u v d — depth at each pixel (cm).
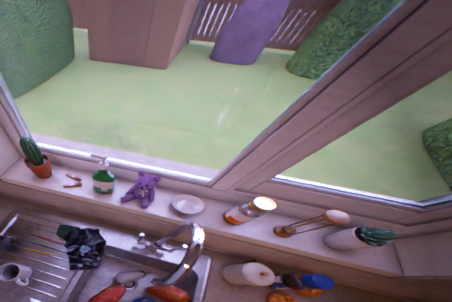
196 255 25.3
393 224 43.0
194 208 51.5
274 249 49.0
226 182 46.0
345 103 24.9
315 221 39.4
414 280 42.3
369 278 48.3
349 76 22.3
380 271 44.3
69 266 60.0
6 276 53.1
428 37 18.2
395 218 42.0
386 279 46.0
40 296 55.3
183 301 54.3
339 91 23.9
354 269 46.3
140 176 45.3
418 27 17.8
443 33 17.8
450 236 39.5
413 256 43.1
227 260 60.8
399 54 19.7
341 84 23.2
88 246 58.8
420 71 20.8
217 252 62.2
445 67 20.1
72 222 67.8
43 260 61.0
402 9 17.5
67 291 55.5
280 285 52.5
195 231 27.7
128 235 65.0
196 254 25.3
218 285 56.7
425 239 42.6
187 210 51.2
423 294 47.9
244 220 45.7
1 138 52.7
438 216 38.2
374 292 55.9
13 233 66.1
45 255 61.9
